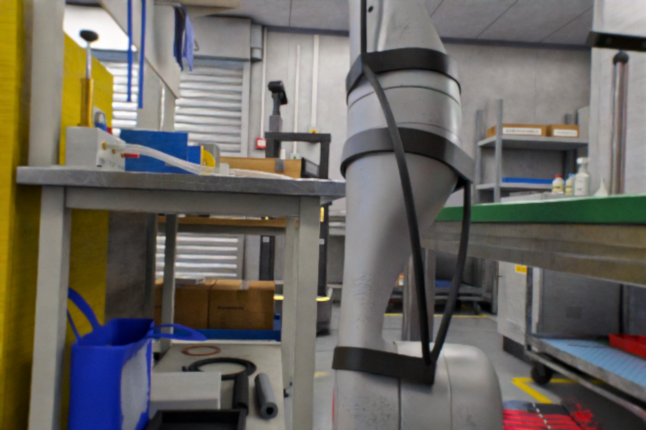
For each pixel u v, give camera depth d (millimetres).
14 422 983
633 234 368
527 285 2438
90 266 1343
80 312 1288
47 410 954
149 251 2060
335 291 4643
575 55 4873
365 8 400
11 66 932
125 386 1067
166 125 2058
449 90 389
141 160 1384
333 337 3189
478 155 4721
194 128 4511
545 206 461
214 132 4528
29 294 1016
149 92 2068
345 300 355
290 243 2096
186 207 986
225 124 4546
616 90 945
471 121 4776
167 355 1921
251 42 4434
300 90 4637
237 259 4484
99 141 994
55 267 959
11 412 970
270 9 4240
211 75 4552
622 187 940
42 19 962
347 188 392
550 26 4421
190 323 2282
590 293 2618
